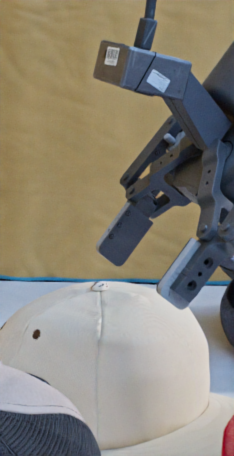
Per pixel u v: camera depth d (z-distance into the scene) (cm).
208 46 121.5
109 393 82.3
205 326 113.9
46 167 126.6
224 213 61.4
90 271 128.9
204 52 121.7
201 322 115.2
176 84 60.0
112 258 68.2
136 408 82.7
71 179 126.6
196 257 59.8
